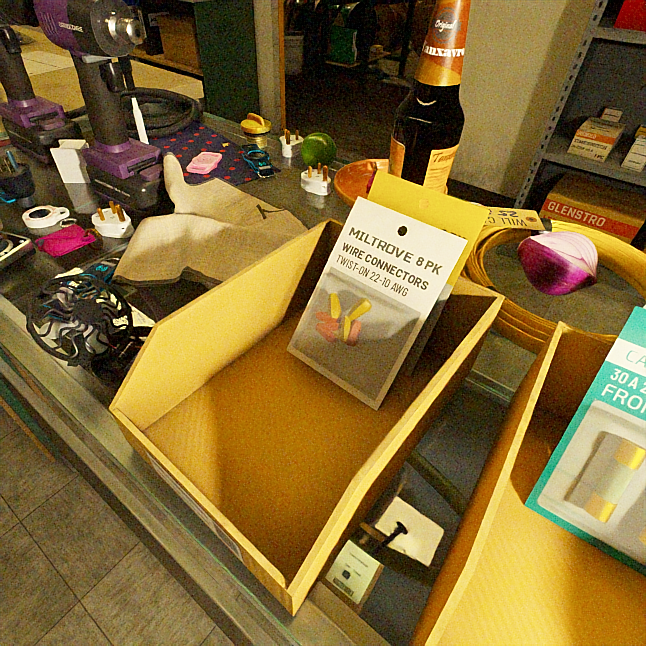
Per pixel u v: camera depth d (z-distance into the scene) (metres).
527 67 2.049
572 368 0.304
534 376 0.273
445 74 0.358
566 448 0.271
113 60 1.120
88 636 0.977
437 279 0.313
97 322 0.343
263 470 0.295
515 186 2.387
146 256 0.456
